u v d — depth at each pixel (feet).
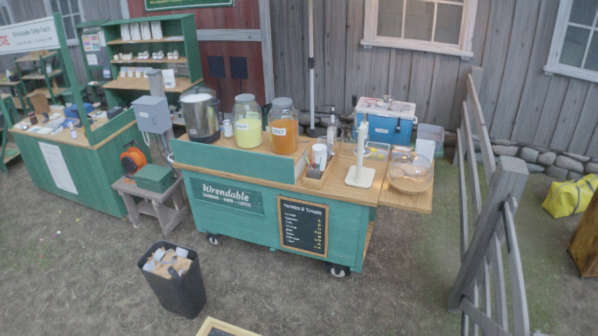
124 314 7.732
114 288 8.401
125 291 8.339
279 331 7.476
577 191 9.766
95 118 10.702
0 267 8.707
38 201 11.649
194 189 8.380
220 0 12.963
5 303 7.616
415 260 9.124
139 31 13.678
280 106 6.718
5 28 7.815
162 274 6.928
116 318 7.613
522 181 5.359
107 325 7.418
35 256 9.211
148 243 9.873
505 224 5.294
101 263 9.121
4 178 13.152
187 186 8.476
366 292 8.324
